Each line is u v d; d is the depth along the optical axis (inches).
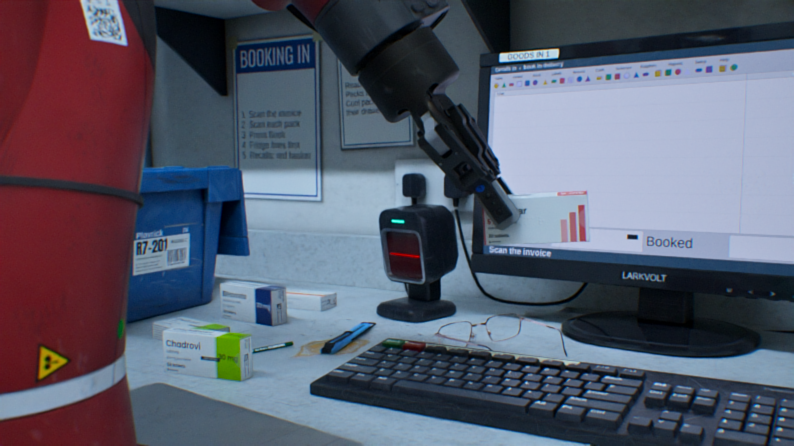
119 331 16.36
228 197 47.20
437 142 23.14
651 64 35.94
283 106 56.19
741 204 33.49
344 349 36.05
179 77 61.94
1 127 14.31
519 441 24.34
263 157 57.66
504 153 40.47
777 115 32.70
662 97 35.61
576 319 39.63
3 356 14.10
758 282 32.96
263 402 28.65
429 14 25.00
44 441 14.58
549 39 45.03
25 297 14.31
